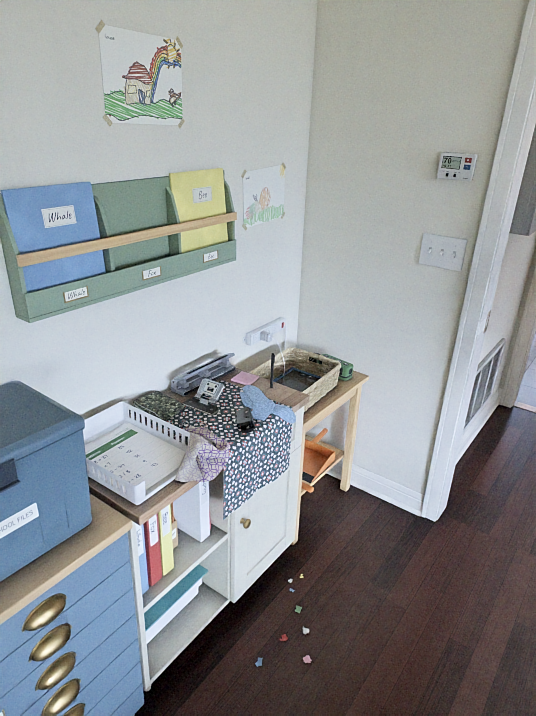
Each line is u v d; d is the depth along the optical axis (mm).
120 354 1678
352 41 1943
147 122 1514
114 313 1612
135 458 1509
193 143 1676
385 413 2401
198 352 1986
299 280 2425
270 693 1708
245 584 1942
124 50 1396
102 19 1328
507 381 3317
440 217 1965
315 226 2288
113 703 1469
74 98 1324
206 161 1743
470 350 2053
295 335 2539
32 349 1424
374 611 1990
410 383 2273
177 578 1603
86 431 1586
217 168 1771
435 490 2365
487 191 1825
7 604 1085
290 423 1812
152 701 1675
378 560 2209
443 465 2297
